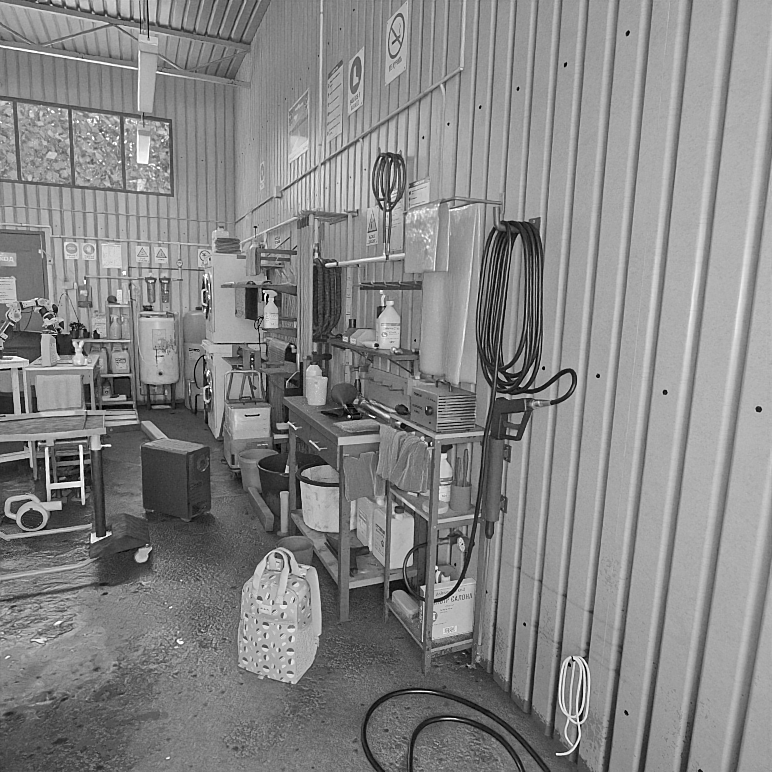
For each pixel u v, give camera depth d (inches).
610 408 61.41
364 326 126.06
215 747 69.48
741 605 48.10
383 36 110.54
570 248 65.49
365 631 94.93
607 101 60.01
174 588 106.68
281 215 192.01
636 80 56.02
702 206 50.09
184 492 135.64
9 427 109.71
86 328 262.15
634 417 57.95
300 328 140.98
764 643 46.37
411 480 77.99
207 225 276.59
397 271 108.94
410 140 101.69
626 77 57.03
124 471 174.40
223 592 105.88
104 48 237.01
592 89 61.31
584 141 62.74
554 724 71.49
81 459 144.14
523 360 74.37
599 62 60.22
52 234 250.84
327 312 135.60
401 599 93.96
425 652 83.23
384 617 97.26
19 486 158.24
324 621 97.46
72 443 142.19
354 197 129.25
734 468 48.26
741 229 46.85
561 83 65.67
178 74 221.47
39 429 108.93
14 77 235.53
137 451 196.52
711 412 50.04
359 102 122.97
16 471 171.03
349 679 82.82
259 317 214.13
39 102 240.99
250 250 155.37
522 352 74.49
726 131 47.65
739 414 47.70
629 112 56.89
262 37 208.66
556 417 68.97
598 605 63.55
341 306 139.33
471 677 84.09
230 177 276.78
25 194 244.35
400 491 91.51
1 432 105.76
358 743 70.89
